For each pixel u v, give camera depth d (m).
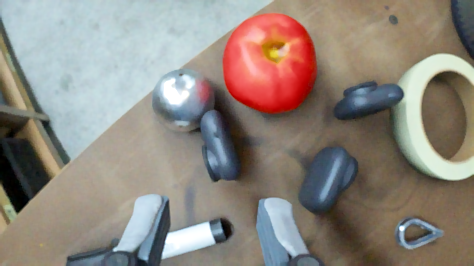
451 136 0.205
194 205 0.197
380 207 0.199
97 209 0.195
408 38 0.213
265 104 0.159
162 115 0.167
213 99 0.179
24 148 0.913
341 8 0.213
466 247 0.196
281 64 0.152
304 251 0.083
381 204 0.199
